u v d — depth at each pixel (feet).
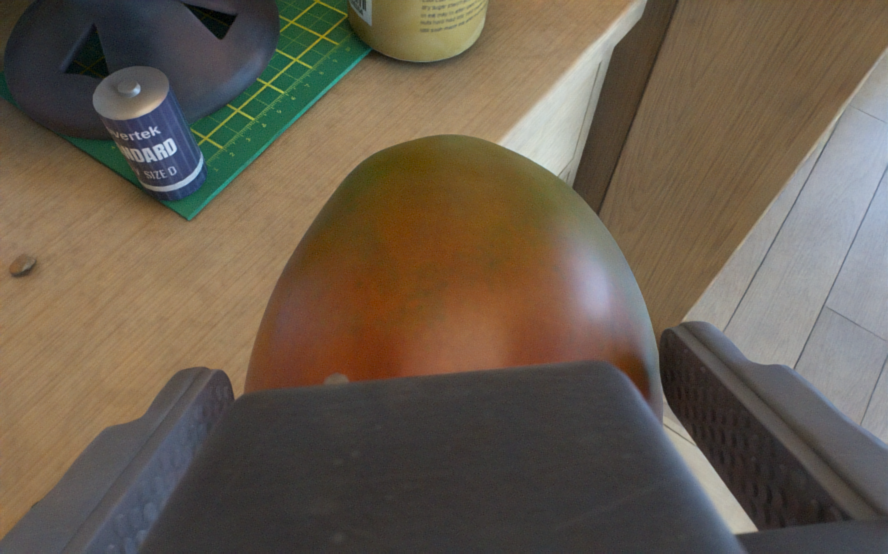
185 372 0.445
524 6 1.355
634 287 0.521
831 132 5.288
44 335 0.932
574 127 1.681
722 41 1.460
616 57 1.709
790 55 1.380
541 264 0.457
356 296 0.449
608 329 0.458
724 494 3.722
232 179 1.086
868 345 4.250
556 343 0.430
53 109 1.098
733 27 1.419
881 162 5.123
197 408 0.406
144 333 0.937
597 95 1.702
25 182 1.083
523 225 0.478
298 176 1.099
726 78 1.520
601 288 0.473
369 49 1.258
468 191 0.499
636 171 1.933
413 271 0.450
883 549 0.177
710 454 0.391
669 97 1.665
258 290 0.979
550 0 1.368
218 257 1.009
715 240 1.923
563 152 1.727
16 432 0.855
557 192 0.538
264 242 1.026
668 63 1.594
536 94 1.214
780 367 0.373
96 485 0.316
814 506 0.275
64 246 1.015
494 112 1.187
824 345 4.245
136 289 0.976
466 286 0.440
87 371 0.904
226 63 1.151
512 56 1.270
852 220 4.804
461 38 1.214
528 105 1.198
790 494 0.299
